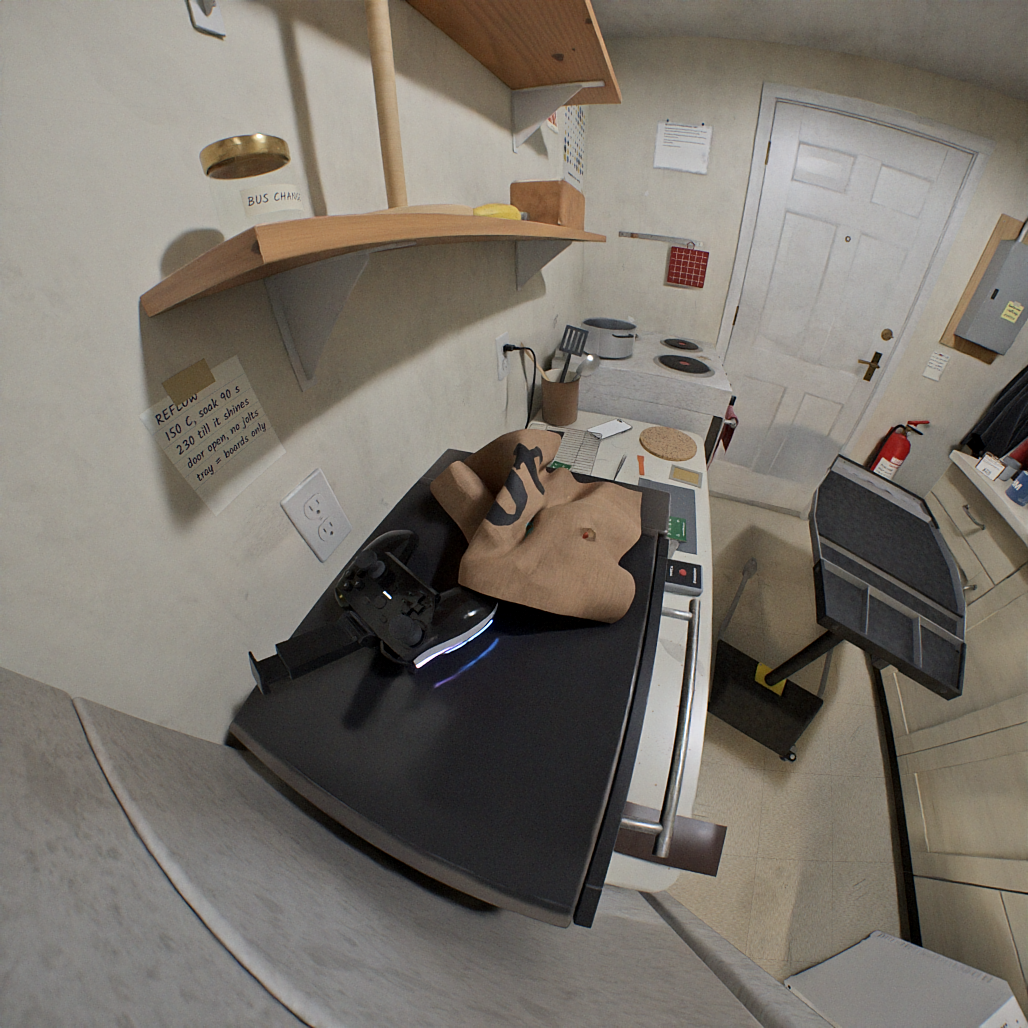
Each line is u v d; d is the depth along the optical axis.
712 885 0.593
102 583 0.141
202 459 0.217
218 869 0.080
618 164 0.932
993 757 0.383
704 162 0.828
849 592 0.577
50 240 0.069
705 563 0.640
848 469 0.922
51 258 0.072
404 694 0.232
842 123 0.544
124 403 0.142
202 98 0.098
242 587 0.278
